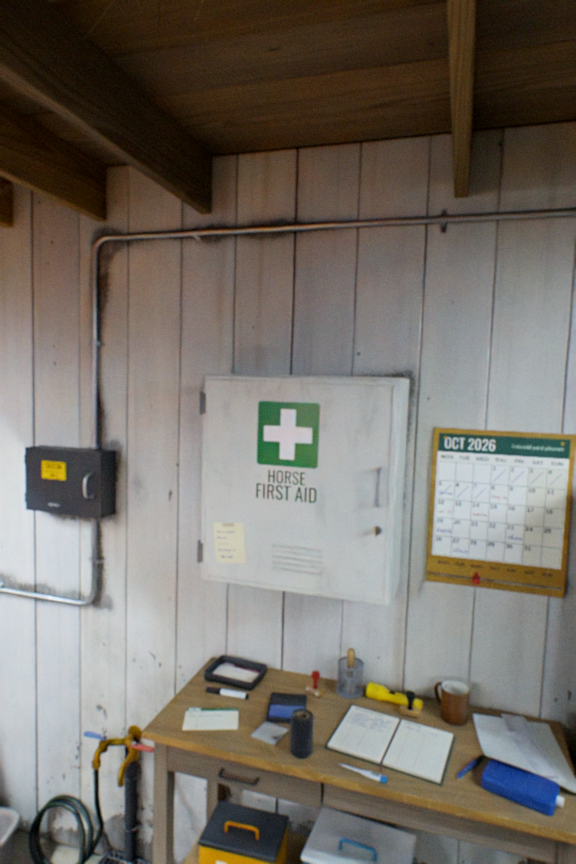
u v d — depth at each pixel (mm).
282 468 1583
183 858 2045
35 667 2184
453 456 1644
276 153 1743
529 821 1238
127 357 1959
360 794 1381
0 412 2138
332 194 1702
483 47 1194
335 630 1805
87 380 2011
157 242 1888
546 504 1579
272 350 1796
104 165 1913
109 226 1938
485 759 1443
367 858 1569
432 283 1636
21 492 2137
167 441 1935
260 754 1434
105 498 1951
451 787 1337
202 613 1944
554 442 1560
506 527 1615
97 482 1924
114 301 1954
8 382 2116
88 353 2001
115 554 2033
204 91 1410
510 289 1574
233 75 1332
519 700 1652
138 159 1406
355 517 1531
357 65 1275
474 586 1655
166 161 1534
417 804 1304
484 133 1564
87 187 1830
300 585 1594
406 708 1629
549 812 1249
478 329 1608
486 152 1566
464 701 1574
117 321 1957
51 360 2051
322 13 1102
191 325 1874
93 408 1979
